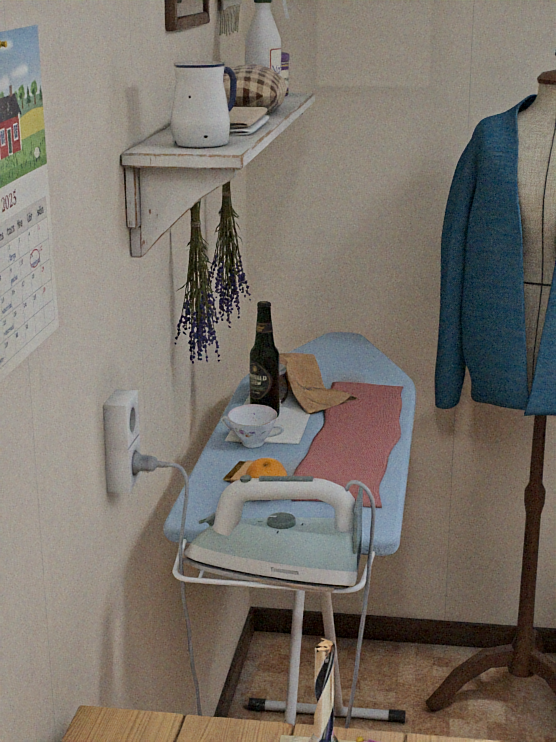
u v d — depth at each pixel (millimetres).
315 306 3011
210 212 2528
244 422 2281
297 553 1771
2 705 1435
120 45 1806
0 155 1347
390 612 3250
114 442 1815
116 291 1846
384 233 2927
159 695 2259
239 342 2949
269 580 1787
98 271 1748
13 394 1427
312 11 2788
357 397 2495
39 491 1535
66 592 1665
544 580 3154
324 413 2405
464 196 2608
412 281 2955
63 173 1572
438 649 3225
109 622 1891
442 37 2764
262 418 2281
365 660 3175
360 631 1839
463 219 2622
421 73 2796
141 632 2099
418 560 3189
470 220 2588
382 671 3125
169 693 2344
